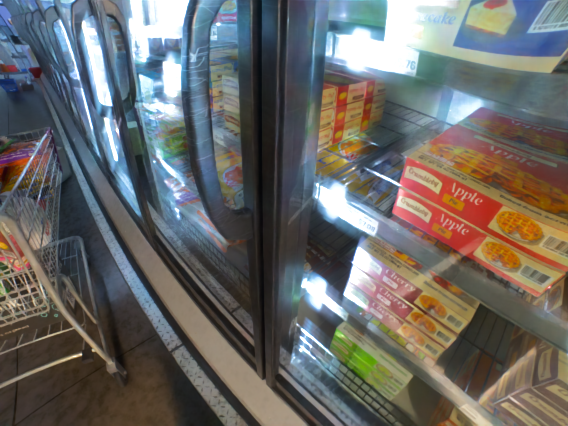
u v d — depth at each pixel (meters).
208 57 0.276
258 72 0.324
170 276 1.237
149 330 1.409
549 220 0.286
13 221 0.617
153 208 1.023
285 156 0.349
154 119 0.657
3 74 7.108
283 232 0.426
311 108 0.353
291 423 0.789
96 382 1.154
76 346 1.285
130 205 1.380
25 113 4.485
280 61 0.284
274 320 0.577
